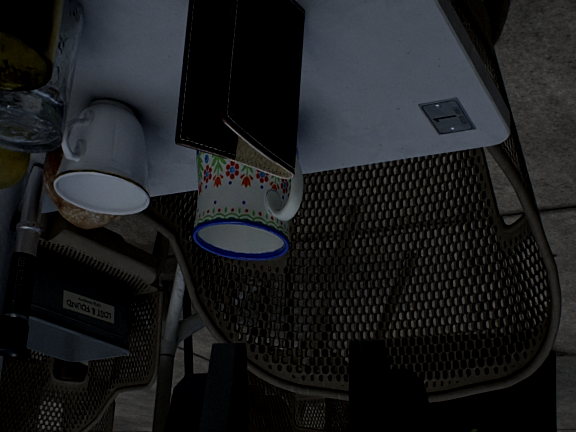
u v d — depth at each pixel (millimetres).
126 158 823
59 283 2332
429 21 692
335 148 897
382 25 702
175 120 876
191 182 1004
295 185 772
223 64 658
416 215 1498
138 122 853
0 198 976
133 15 722
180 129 633
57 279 2330
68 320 2332
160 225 1419
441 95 788
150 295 2558
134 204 880
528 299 1341
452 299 1458
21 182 1009
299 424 3687
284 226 807
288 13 674
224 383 165
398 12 685
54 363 3790
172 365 3726
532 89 2407
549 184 2909
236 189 790
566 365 4853
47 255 2319
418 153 890
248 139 617
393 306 1517
